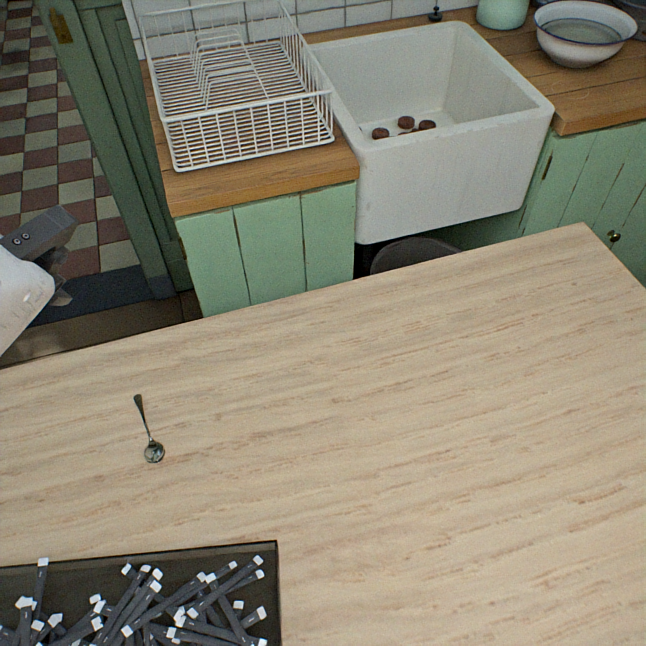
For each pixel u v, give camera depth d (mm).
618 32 1290
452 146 1137
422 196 1221
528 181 1290
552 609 671
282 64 1300
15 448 818
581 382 868
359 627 663
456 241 1799
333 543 724
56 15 1211
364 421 834
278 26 1392
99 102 1407
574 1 1326
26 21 3470
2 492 777
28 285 224
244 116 1164
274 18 1375
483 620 665
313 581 696
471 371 885
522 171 1255
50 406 861
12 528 745
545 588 685
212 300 1262
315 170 1067
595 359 895
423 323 948
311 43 1390
